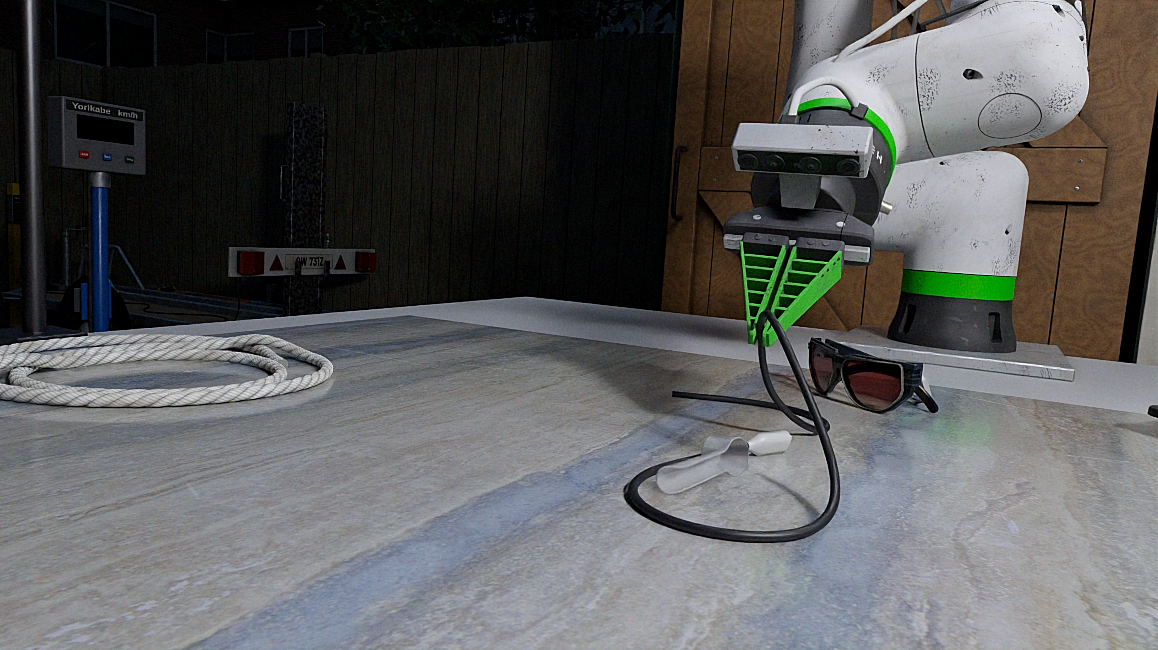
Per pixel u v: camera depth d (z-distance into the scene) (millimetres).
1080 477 480
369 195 4476
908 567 326
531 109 3931
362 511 350
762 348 506
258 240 4934
